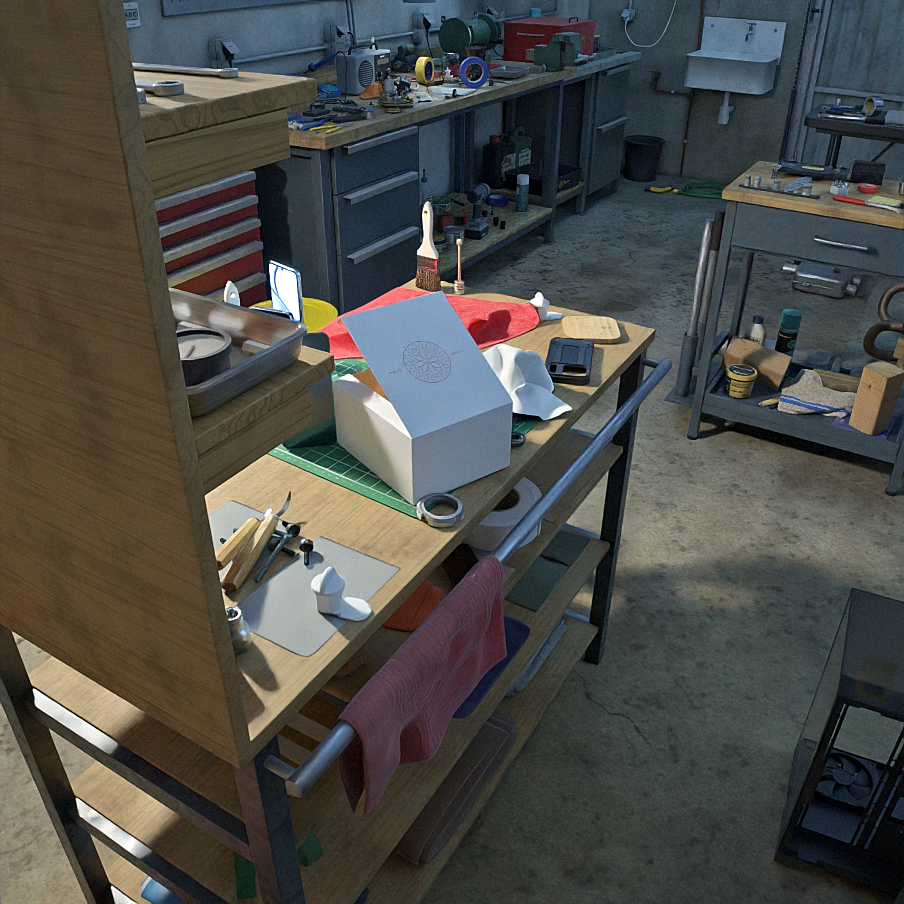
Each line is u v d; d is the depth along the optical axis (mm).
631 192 5520
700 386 2751
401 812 1244
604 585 1859
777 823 1623
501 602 1100
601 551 1772
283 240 3075
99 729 1073
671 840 1595
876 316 3791
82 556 735
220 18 3045
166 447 588
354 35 3614
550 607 1626
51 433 665
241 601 928
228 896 1128
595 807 1658
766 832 1607
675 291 4016
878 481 2646
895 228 2228
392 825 1226
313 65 3321
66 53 464
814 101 5226
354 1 3641
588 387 1361
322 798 990
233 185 2663
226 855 1181
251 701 808
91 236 525
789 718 1845
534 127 5006
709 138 5660
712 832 1608
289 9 3326
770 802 1664
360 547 1010
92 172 498
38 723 1158
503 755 1595
